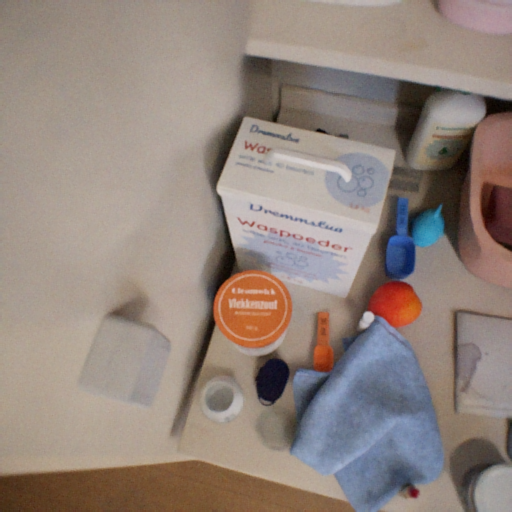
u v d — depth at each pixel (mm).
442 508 631
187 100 151
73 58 92
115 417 471
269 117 941
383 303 688
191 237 592
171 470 1477
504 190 773
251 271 661
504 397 680
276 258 693
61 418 358
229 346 737
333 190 530
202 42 147
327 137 559
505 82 392
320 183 535
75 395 374
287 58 434
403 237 760
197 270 654
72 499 1453
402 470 638
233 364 726
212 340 743
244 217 598
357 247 576
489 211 784
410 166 845
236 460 672
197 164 552
